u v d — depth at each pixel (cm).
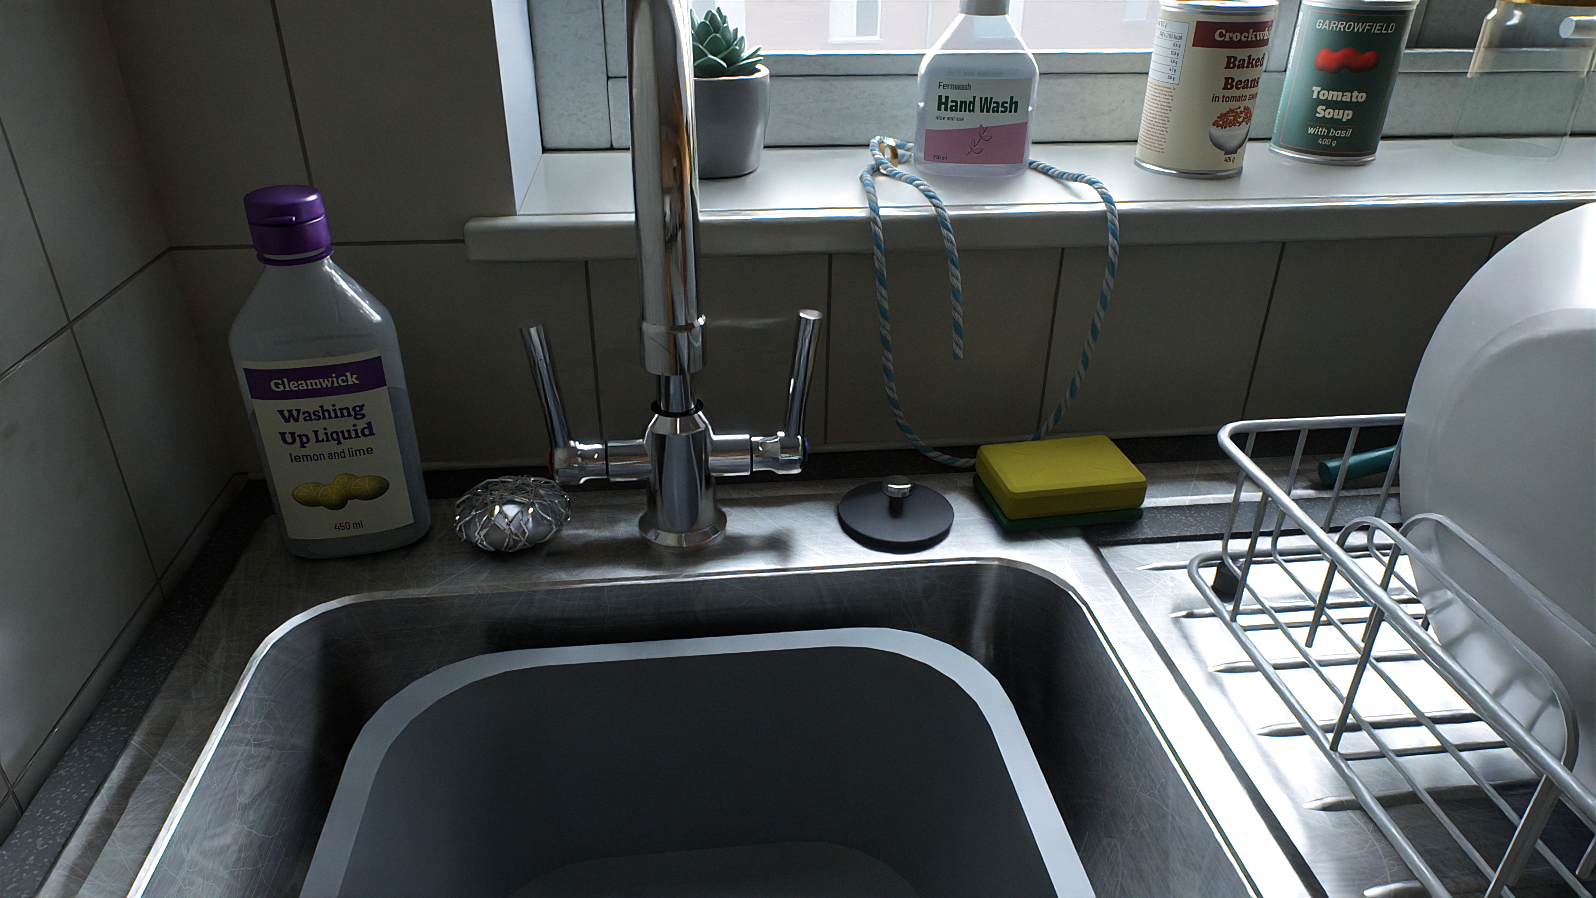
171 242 60.9
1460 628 46.9
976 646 63.1
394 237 62.2
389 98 58.5
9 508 45.3
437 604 57.7
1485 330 44.5
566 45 73.6
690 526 60.7
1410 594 58.6
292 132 58.8
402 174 60.6
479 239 60.9
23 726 45.6
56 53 50.5
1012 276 68.1
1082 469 63.9
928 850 57.6
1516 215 68.1
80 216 51.9
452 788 54.6
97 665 51.5
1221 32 67.2
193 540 62.2
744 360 68.7
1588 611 39.3
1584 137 85.1
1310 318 72.2
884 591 60.8
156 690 50.4
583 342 66.8
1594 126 85.7
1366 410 76.4
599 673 56.6
